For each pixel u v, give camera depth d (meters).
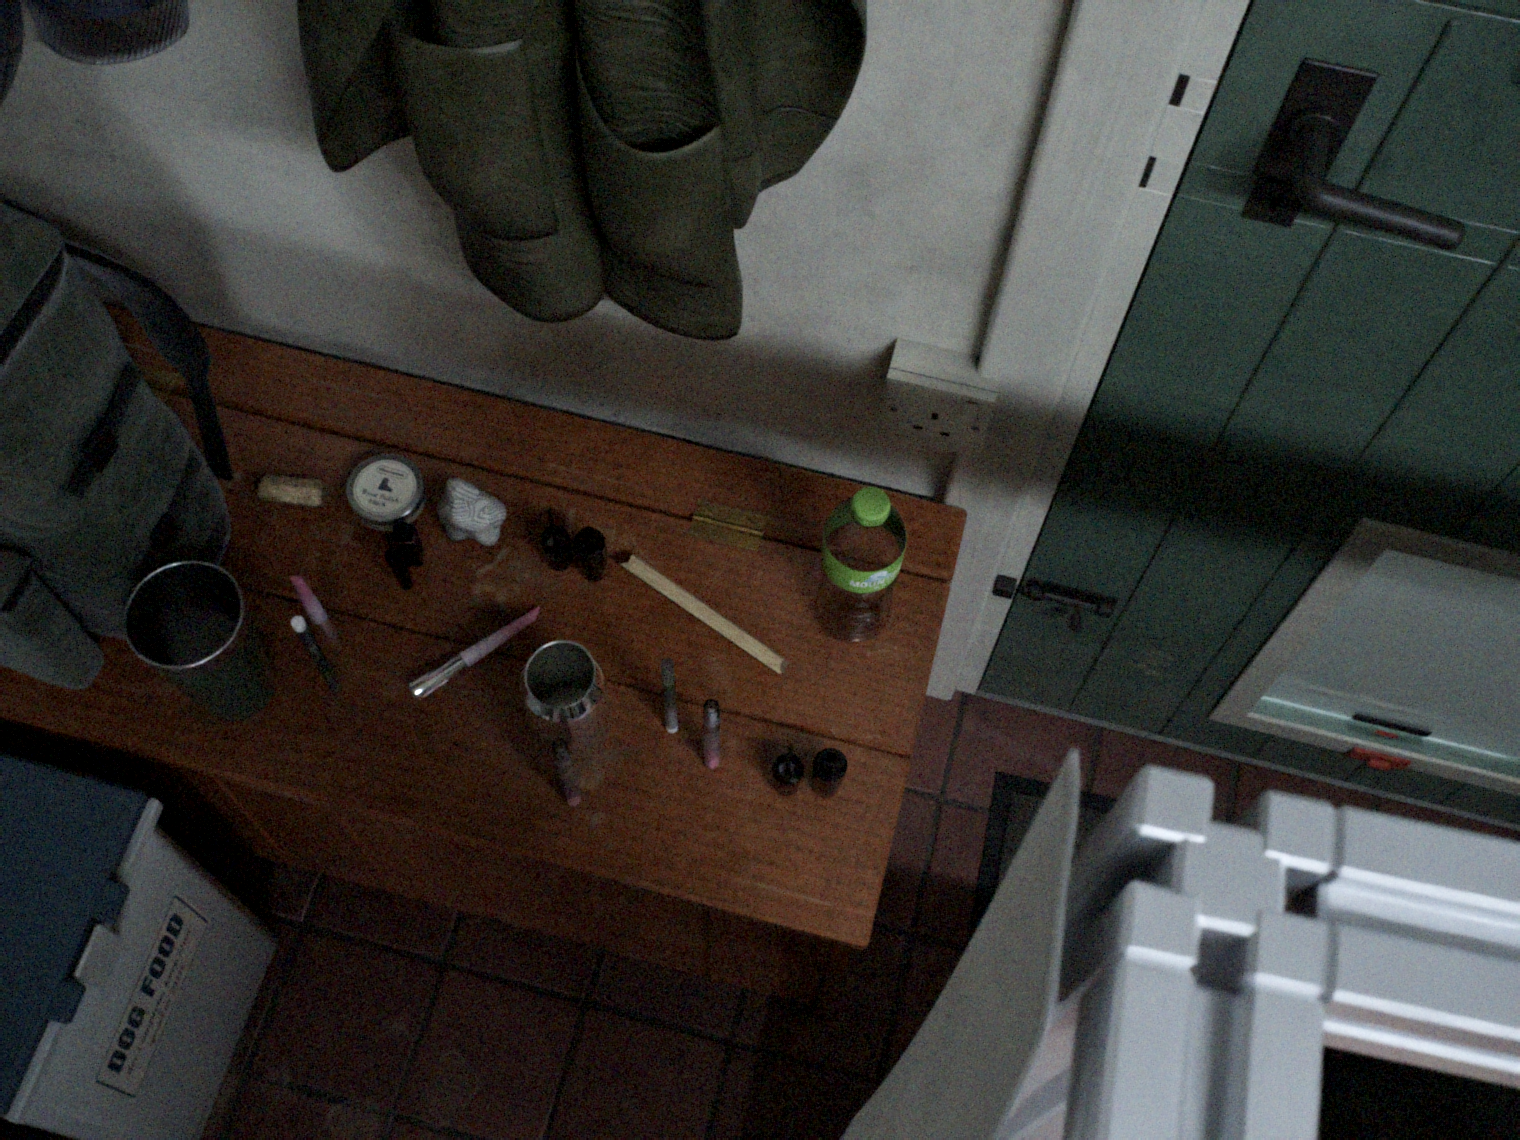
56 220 1.431
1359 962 0.309
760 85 0.983
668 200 0.942
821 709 1.333
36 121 1.301
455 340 1.437
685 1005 1.676
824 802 1.298
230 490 1.412
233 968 1.579
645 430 1.492
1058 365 1.201
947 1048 0.472
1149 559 1.463
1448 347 1.096
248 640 1.220
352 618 1.360
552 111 0.953
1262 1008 0.305
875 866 1.275
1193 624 1.552
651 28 0.875
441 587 1.375
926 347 1.251
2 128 1.322
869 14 0.968
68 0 1.025
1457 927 0.321
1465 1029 0.305
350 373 1.468
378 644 1.350
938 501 1.467
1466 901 0.316
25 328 1.026
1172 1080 0.298
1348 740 1.680
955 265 1.159
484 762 1.306
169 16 1.072
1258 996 0.306
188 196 1.343
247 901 1.714
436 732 1.317
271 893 1.718
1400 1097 1.644
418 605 1.367
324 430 1.451
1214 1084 0.307
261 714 1.321
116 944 1.264
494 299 1.359
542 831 1.282
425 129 0.957
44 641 1.215
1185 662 1.629
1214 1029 0.312
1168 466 1.320
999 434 1.306
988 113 1.014
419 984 1.679
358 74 1.004
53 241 1.031
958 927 1.717
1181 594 1.506
